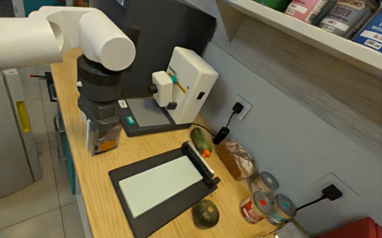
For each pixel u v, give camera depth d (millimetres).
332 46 311
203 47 821
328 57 499
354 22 334
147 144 612
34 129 1421
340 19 340
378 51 297
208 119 878
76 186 1021
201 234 449
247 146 725
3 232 914
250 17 660
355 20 332
